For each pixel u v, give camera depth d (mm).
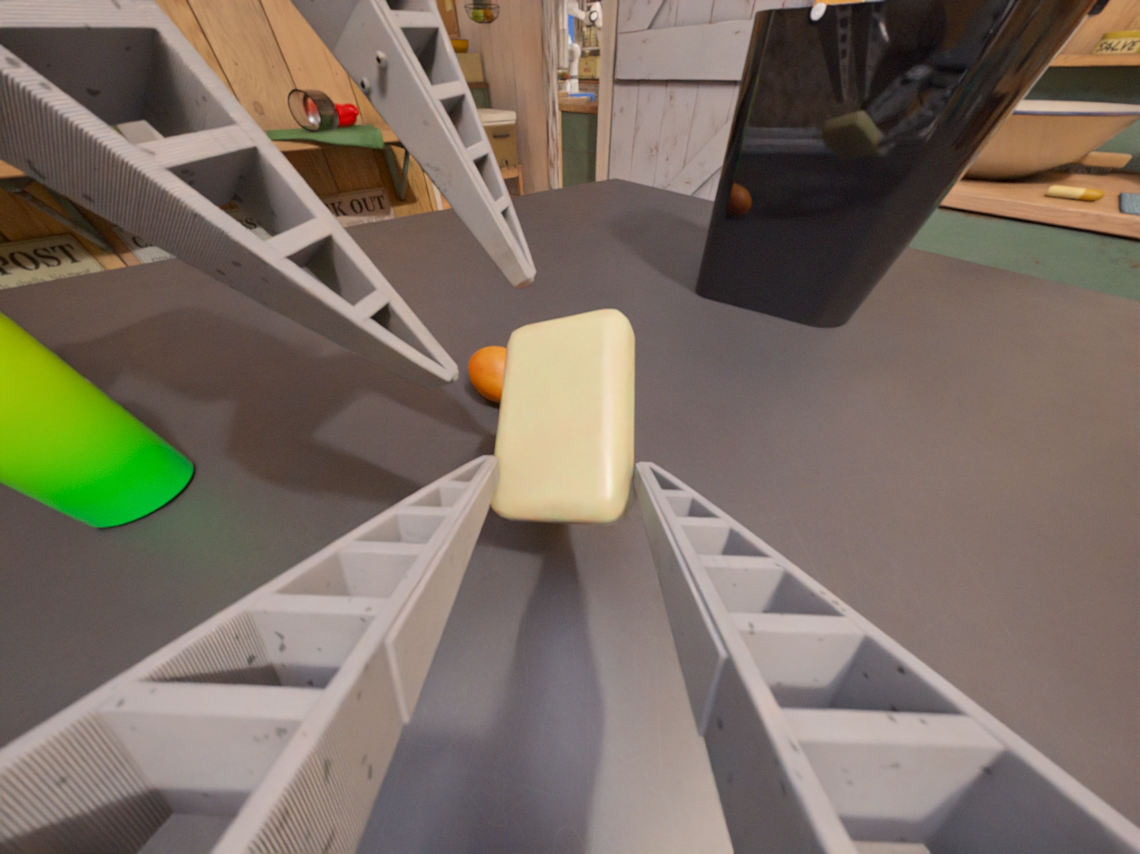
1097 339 353
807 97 276
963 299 417
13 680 160
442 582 70
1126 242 540
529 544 204
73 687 158
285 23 847
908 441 258
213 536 209
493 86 3436
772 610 72
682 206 716
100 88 53
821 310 360
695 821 128
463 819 129
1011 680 157
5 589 188
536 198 772
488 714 150
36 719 150
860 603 180
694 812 130
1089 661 162
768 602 71
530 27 2798
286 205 67
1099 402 287
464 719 149
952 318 385
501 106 3477
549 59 2787
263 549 203
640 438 263
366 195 1117
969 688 155
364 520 216
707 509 91
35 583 191
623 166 1538
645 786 134
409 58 90
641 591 185
